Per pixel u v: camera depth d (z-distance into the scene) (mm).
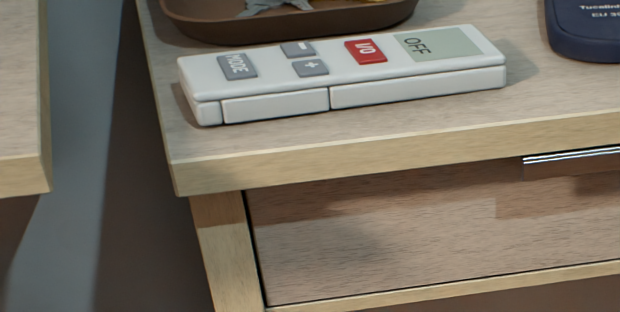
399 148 604
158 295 1032
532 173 633
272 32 681
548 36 685
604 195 684
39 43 569
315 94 608
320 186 638
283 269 672
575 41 653
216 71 611
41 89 532
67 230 966
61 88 878
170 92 643
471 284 711
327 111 621
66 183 935
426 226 673
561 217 689
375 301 704
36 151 477
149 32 710
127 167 937
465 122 607
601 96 628
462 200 665
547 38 690
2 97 517
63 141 909
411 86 620
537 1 736
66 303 1017
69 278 1000
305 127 607
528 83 642
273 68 613
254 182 599
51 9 834
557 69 656
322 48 633
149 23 721
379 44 637
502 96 630
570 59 666
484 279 711
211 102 596
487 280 711
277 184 603
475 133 607
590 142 626
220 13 722
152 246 995
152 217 975
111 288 1016
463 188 659
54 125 898
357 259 679
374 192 648
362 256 678
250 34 679
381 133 600
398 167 612
